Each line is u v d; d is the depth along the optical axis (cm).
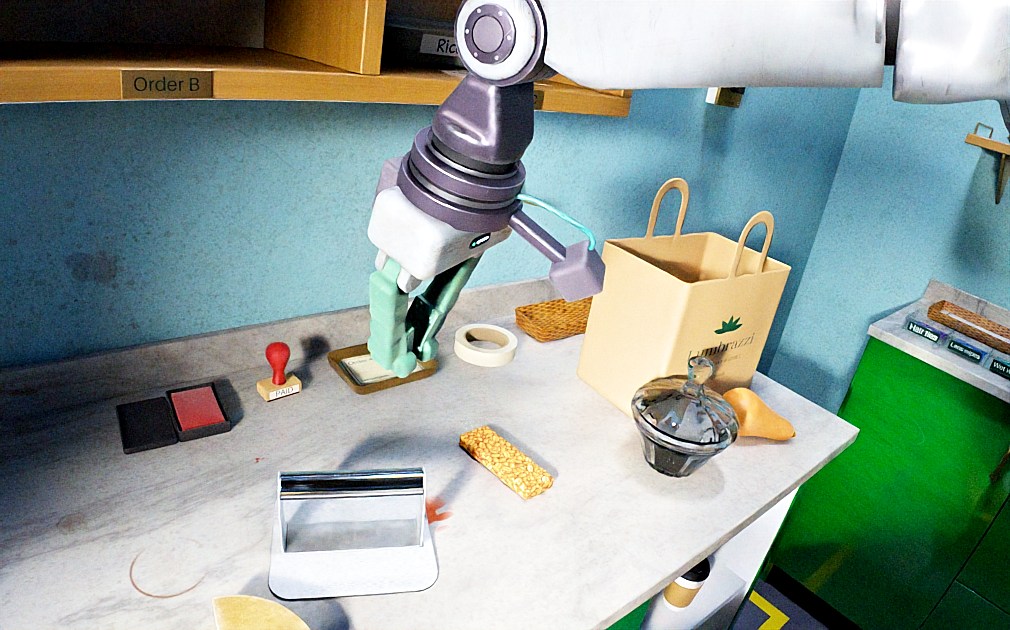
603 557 59.0
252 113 67.3
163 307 69.7
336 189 78.5
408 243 31.4
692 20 22.7
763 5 21.1
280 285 78.9
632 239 86.1
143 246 65.4
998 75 17.8
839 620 155.9
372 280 33.6
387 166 34.0
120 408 65.7
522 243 104.3
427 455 69.3
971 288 150.4
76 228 59.8
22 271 57.6
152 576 47.4
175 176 64.6
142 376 69.4
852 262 175.9
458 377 85.7
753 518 69.2
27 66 32.3
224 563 50.4
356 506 59.5
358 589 50.5
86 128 56.5
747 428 79.1
